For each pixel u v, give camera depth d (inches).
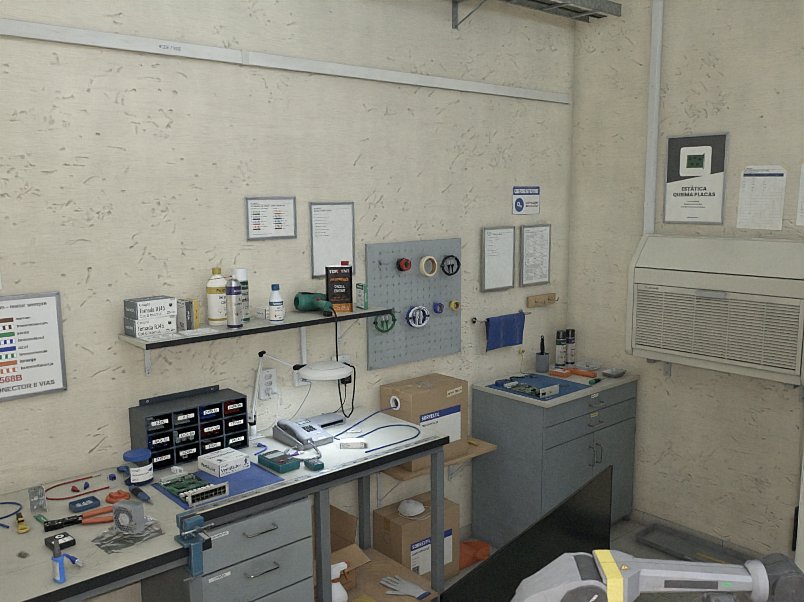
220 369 112.99
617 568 39.86
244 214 112.85
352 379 130.42
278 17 113.06
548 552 101.02
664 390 153.94
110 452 103.05
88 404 100.32
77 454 100.07
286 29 114.20
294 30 115.15
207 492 91.27
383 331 131.13
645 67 149.50
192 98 105.39
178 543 80.42
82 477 99.58
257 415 118.25
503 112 148.90
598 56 157.41
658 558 145.88
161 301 100.63
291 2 114.27
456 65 138.89
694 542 151.32
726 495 146.07
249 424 114.90
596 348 165.66
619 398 153.27
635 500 162.13
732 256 133.36
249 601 94.29
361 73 123.58
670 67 145.49
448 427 134.39
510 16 147.22
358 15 122.86
